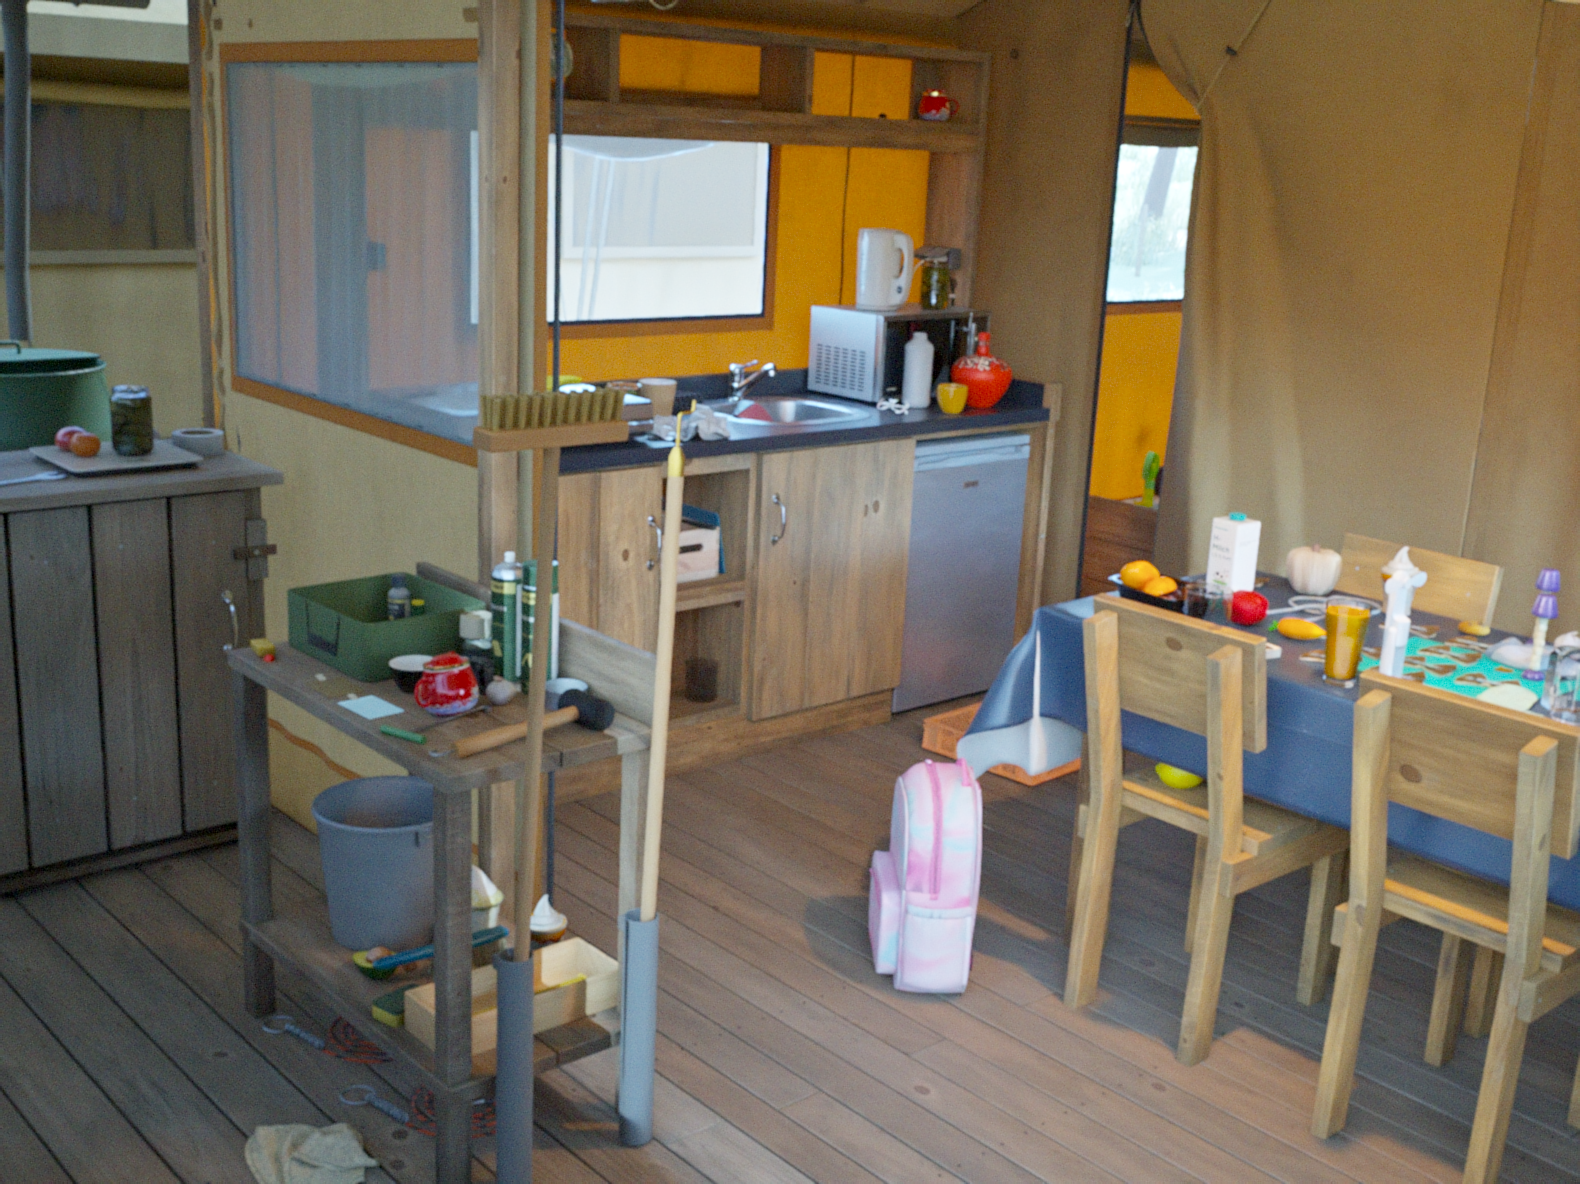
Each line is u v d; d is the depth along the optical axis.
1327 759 3.209
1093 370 5.550
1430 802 2.967
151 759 3.968
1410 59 4.613
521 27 3.157
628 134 4.676
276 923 3.368
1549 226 4.398
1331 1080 3.141
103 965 3.593
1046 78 5.530
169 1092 3.140
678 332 5.311
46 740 3.799
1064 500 5.710
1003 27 5.633
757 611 4.824
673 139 4.776
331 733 4.122
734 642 4.888
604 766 4.629
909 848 3.545
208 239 4.329
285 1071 3.226
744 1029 3.456
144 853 4.037
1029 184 5.640
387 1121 3.081
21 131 4.271
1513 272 4.480
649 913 2.947
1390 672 3.158
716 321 5.399
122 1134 3.005
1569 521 4.464
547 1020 3.015
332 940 3.309
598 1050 3.007
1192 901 3.849
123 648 3.866
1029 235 5.671
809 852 4.328
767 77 5.162
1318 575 3.857
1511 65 4.413
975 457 5.308
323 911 3.428
